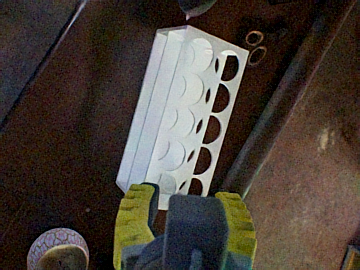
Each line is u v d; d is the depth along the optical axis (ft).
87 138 1.499
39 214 1.468
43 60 1.400
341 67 7.425
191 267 0.384
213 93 1.597
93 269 1.649
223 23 1.709
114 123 1.545
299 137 7.251
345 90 7.651
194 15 1.236
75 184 1.517
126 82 1.531
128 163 1.599
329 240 8.569
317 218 8.143
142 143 1.475
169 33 1.428
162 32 1.495
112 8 1.434
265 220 7.285
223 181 1.919
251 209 7.013
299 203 7.707
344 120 7.857
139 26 1.506
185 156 1.412
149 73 1.555
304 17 1.960
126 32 1.484
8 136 1.346
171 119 1.660
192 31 1.307
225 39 1.735
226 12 1.704
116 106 1.532
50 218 1.495
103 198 1.596
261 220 7.225
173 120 1.667
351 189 8.564
